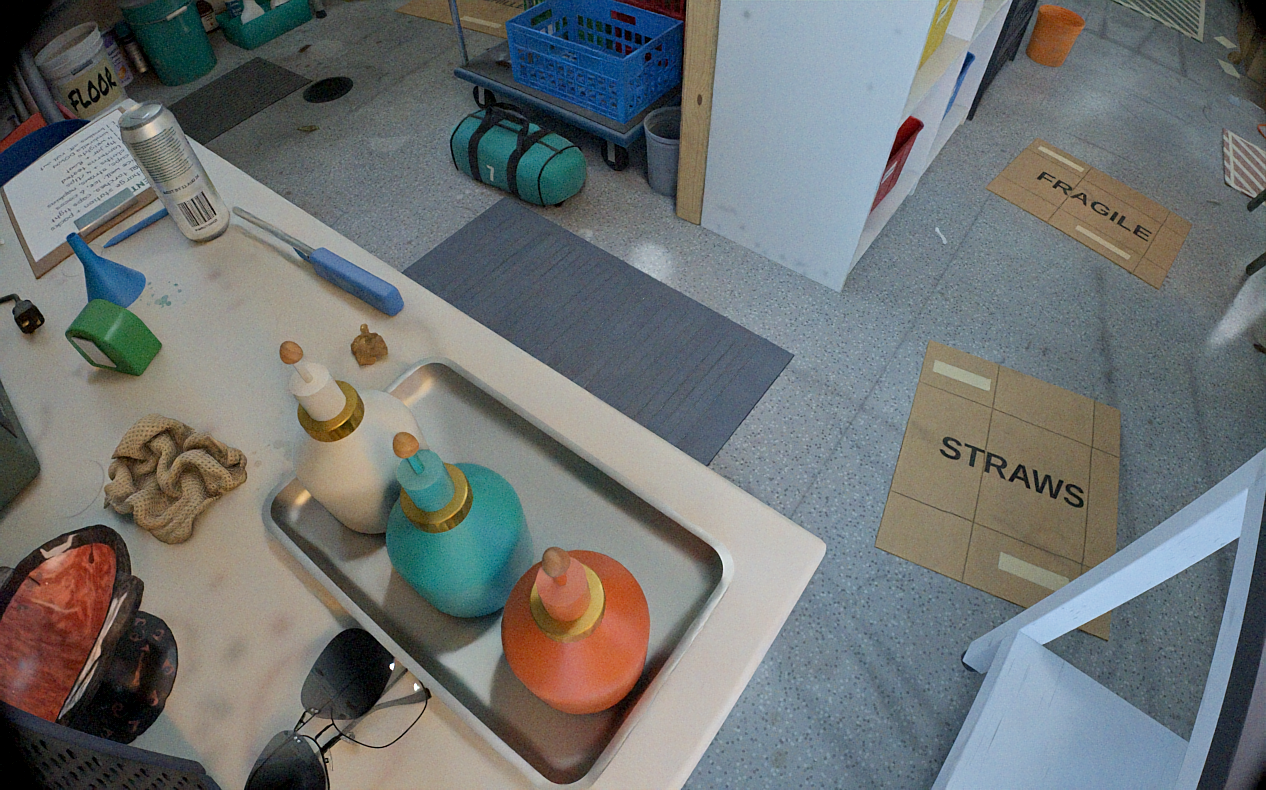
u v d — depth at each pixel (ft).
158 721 1.292
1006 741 2.739
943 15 4.216
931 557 4.036
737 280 5.477
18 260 2.189
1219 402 4.770
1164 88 7.840
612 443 1.725
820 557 1.557
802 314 5.255
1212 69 8.433
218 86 7.523
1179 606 3.817
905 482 4.347
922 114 5.541
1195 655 3.625
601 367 4.905
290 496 1.583
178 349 1.912
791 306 5.306
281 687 1.352
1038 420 4.643
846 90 4.121
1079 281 5.535
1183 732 3.359
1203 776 1.157
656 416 4.648
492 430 1.742
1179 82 8.004
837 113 4.280
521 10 8.486
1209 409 4.729
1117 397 4.791
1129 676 3.579
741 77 4.544
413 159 6.482
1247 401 4.778
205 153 2.537
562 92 6.055
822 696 3.576
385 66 7.659
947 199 6.159
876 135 4.214
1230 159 6.883
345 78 7.493
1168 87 7.871
